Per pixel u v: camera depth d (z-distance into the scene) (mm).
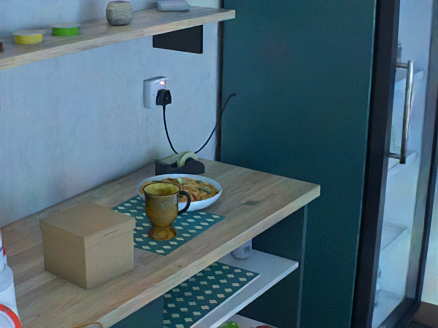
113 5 2153
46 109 2205
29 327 1648
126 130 2520
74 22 2226
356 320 2815
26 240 2062
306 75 2673
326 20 2579
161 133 2678
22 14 2055
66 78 2247
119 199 2350
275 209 2300
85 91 2325
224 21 2793
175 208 2066
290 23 2654
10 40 1956
